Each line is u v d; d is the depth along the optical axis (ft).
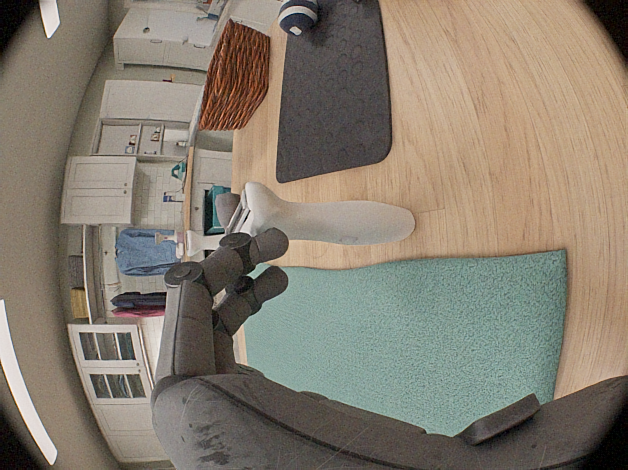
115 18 5.029
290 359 1.239
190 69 8.353
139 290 7.084
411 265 0.640
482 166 0.474
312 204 0.494
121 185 6.136
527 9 0.250
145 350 6.887
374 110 0.741
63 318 5.201
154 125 7.536
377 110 0.729
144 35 5.441
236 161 2.126
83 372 4.666
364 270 0.793
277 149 1.356
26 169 3.085
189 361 0.164
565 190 0.304
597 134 0.215
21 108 2.190
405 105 0.651
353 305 0.837
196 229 6.620
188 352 0.172
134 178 6.605
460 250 0.532
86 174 5.437
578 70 0.208
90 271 5.816
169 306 0.227
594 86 0.187
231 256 0.318
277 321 1.363
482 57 0.415
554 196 0.328
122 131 6.871
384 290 0.719
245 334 1.883
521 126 0.374
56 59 2.886
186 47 6.682
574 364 0.245
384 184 0.742
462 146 0.514
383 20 0.670
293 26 0.951
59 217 5.478
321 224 0.485
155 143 7.633
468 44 0.436
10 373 1.488
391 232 0.588
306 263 1.122
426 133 0.601
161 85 6.705
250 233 0.407
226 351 0.260
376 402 0.715
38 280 3.868
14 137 2.246
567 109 0.266
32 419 1.513
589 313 0.242
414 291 0.628
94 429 4.568
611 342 0.177
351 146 0.843
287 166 1.249
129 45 5.514
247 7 5.396
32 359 2.651
